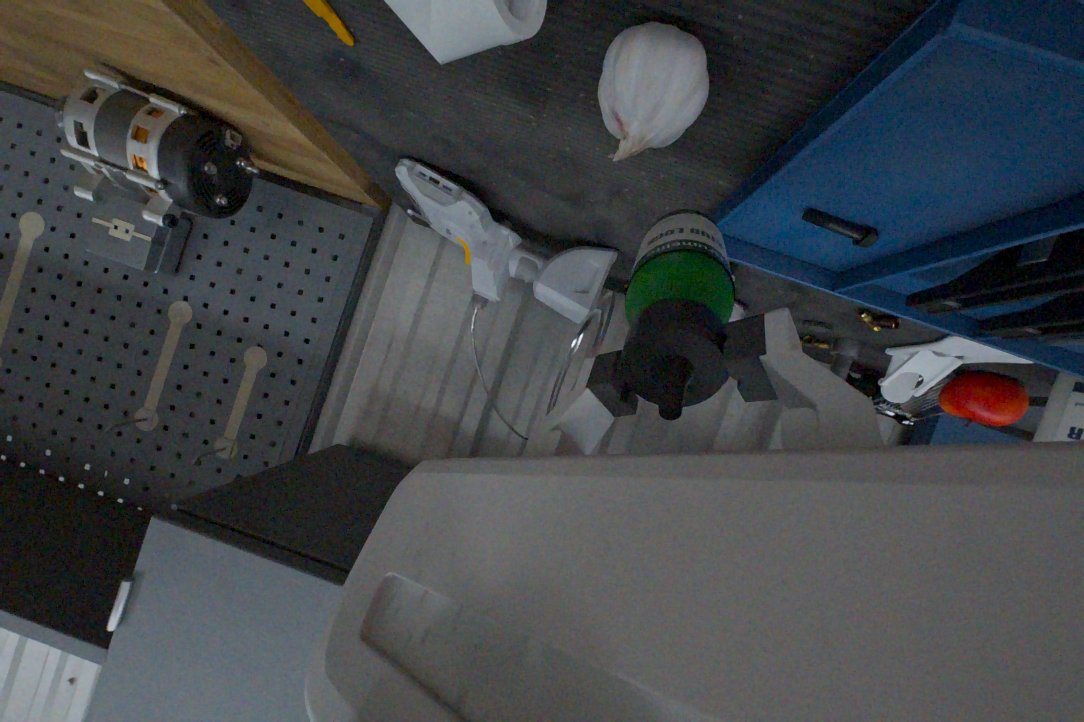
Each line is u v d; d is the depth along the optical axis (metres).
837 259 0.281
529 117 0.247
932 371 0.404
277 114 0.380
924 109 0.150
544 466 0.090
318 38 0.241
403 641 0.085
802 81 0.160
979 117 0.146
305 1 0.208
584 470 0.081
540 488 0.086
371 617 0.097
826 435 0.062
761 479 0.056
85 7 0.302
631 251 0.416
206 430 0.610
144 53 0.347
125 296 0.611
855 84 0.147
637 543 0.062
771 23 0.142
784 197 0.232
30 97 0.665
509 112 0.249
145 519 0.596
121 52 0.362
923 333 0.366
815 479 0.052
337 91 0.297
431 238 0.640
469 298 0.640
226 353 0.607
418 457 0.649
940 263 0.218
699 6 0.145
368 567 0.110
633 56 0.147
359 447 0.649
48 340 0.616
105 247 0.557
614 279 0.545
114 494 0.616
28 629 0.403
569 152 0.270
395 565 0.103
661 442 0.634
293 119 0.395
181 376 0.610
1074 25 0.106
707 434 0.638
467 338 0.648
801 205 0.234
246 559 0.332
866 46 0.139
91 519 0.560
